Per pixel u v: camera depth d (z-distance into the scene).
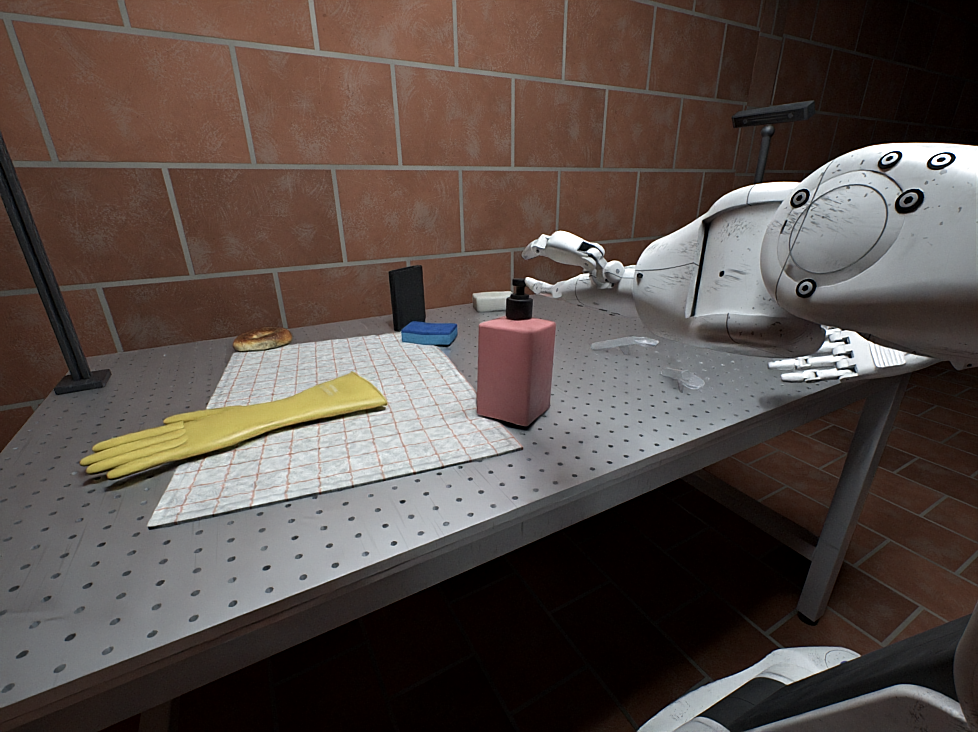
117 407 0.660
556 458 0.526
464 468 0.509
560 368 0.786
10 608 0.344
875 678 0.358
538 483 0.483
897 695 0.332
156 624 0.331
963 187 0.173
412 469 0.501
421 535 0.420
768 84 1.597
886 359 0.544
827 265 0.212
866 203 0.201
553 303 1.215
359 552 0.394
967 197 0.172
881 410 0.911
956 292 0.172
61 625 0.330
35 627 0.329
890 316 0.191
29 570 0.378
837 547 1.036
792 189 0.260
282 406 0.603
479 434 0.570
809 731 0.403
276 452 0.536
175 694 0.344
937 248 0.177
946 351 0.197
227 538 0.411
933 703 0.313
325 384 0.666
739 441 0.643
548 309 1.157
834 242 0.211
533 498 0.460
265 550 0.397
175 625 0.330
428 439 0.560
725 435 0.599
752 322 0.261
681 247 0.317
